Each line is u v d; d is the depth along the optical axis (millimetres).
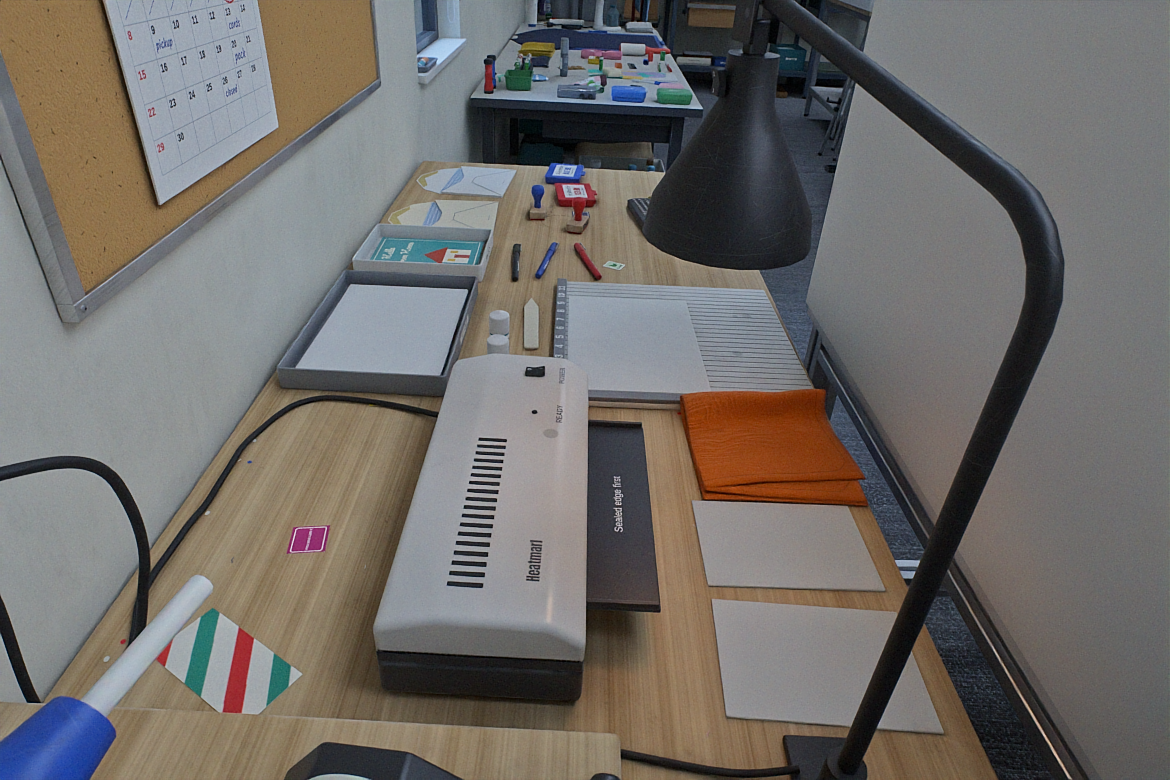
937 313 738
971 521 665
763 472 760
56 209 514
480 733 370
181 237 672
